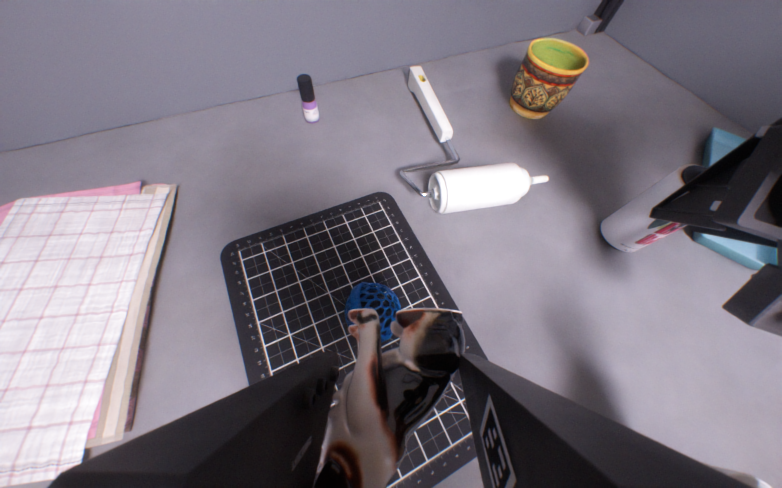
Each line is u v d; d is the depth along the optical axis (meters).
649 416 0.267
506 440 0.074
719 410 0.274
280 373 0.092
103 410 0.230
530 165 0.414
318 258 0.317
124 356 0.244
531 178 0.358
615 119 0.481
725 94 0.499
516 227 0.359
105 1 0.291
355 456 0.103
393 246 0.331
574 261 0.342
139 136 0.385
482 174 0.327
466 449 0.242
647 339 0.302
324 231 0.334
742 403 0.278
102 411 0.229
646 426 0.263
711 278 0.344
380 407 0.109
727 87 0.494
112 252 0.290
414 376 0.119
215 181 0.359
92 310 0.262
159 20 0.320
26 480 0.206
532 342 0.292
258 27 0.366
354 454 0.103
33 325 0.253
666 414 0.269
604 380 0.279
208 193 0.350
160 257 0.306
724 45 0.480
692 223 0.247
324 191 0.364
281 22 0.373
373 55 0.467
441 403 0.257
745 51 0.463
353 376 0.115
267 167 0.376
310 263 0.313
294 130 0.413
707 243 0.356
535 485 0.058
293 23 0.380
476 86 0.497
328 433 0.111
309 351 0.270
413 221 0.352
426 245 0.337
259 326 0.278
